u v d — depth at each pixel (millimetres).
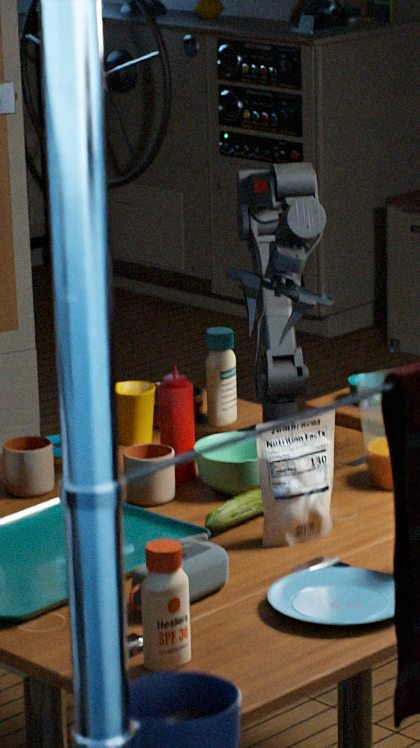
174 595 2784
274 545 3216
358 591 3028
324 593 3025
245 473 3384
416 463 1890
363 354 6778
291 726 4312
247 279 3384
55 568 3151
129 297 7530
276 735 4277
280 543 3215
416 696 1993
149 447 3441
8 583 3102
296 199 3372
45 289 7671
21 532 3295
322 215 3341
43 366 6760
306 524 3221
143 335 7063
